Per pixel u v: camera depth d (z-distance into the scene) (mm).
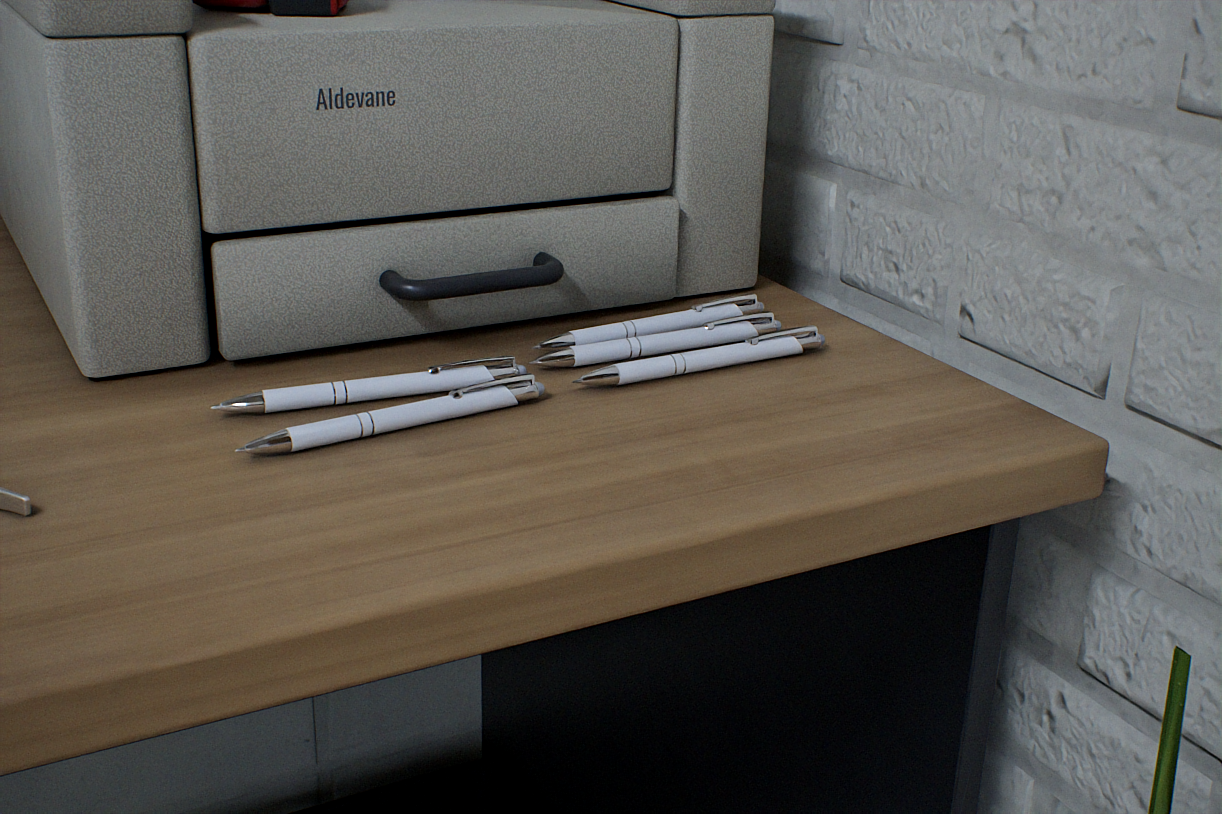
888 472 558
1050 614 696
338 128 634
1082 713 685
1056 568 687
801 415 611
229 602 449
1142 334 613
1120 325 631
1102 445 594
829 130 792
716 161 737
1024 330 676
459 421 594
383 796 1072
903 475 555
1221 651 603
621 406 615
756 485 543
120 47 579
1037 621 705
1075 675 690
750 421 603
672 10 703
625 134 706
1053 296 656
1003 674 732
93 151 587
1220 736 609
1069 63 632
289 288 640
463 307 686
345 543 489
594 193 709
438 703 1287
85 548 480
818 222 813
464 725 1316
